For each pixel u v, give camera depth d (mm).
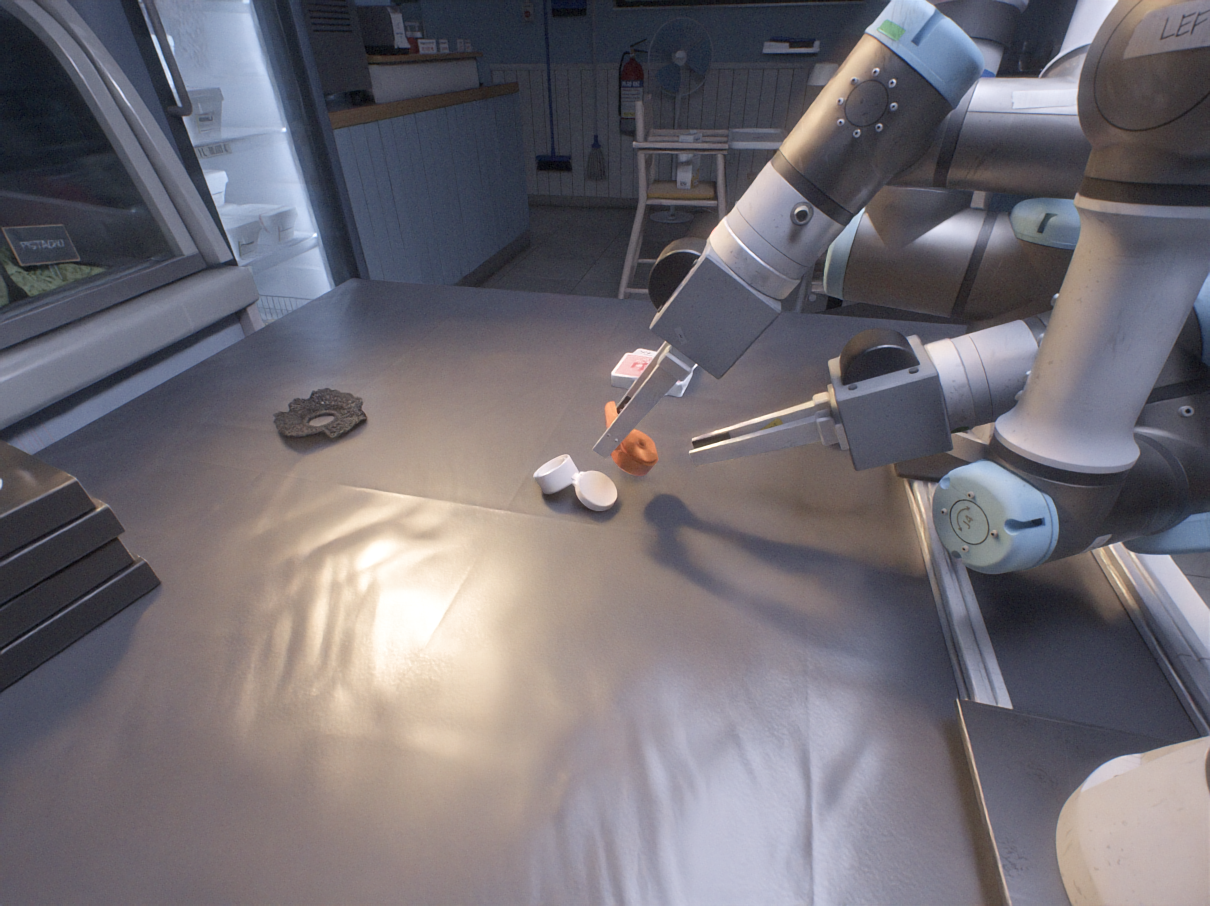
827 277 538
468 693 378
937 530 349
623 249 3743
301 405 658
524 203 3650
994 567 315
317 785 333
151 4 1068
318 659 401
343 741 353
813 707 367
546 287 3183
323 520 518
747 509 523
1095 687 376
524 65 4231
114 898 290
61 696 380
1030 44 3540
